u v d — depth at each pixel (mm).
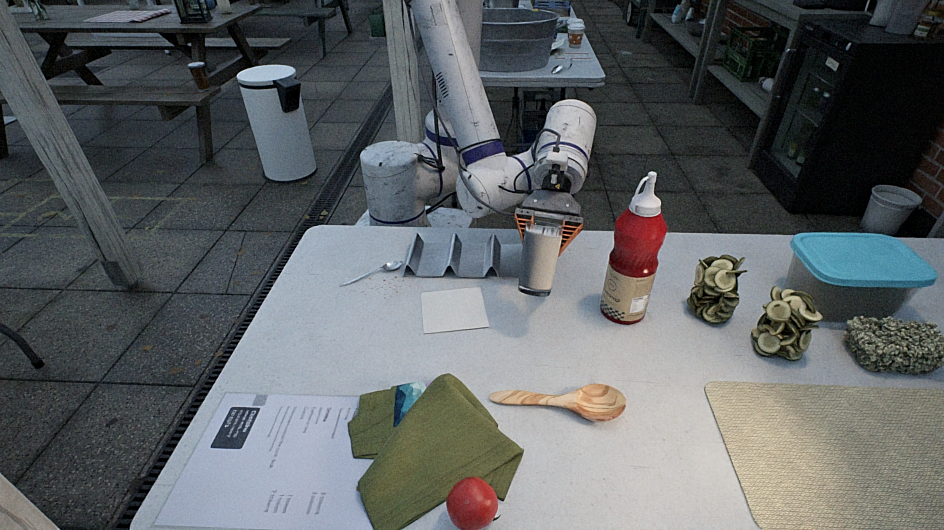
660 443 729
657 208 802
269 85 2652
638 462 705
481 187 975
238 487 681
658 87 4338
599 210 2700
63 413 1682
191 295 2166
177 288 2210
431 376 833
